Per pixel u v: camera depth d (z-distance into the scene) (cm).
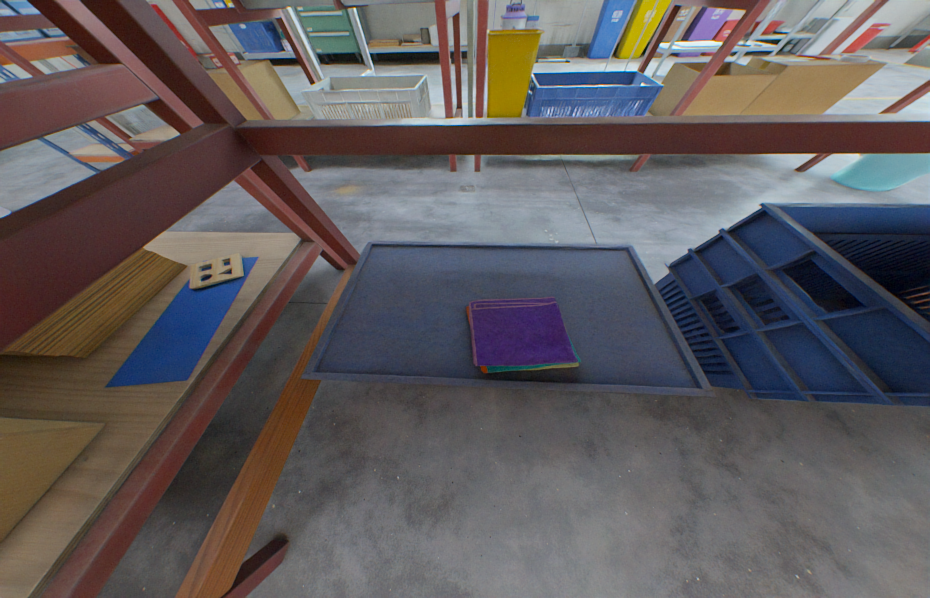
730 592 37.1
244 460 49.1
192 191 24.8
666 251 84.6
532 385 28.9
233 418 54.0
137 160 21.9
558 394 55.7
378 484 46.2
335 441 50.8
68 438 33.9
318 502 44.8
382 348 33.1
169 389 40.6
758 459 47.3
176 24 314.4
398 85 121.4
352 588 38.2
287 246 63.3
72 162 143.8
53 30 105.2
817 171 117.2
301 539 41.8
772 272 32.5
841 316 26.3
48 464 32.4
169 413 38.5
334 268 83.0
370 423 52.8
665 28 104.5
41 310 16.5
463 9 291.2
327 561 40.1
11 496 29.9
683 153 29.2
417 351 32.7
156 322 49.0
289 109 127.9
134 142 116.9
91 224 18.4
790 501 43.4
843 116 26.1
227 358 45.1
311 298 75.0
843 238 37.9
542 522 42.4
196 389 41.6
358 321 36.0
